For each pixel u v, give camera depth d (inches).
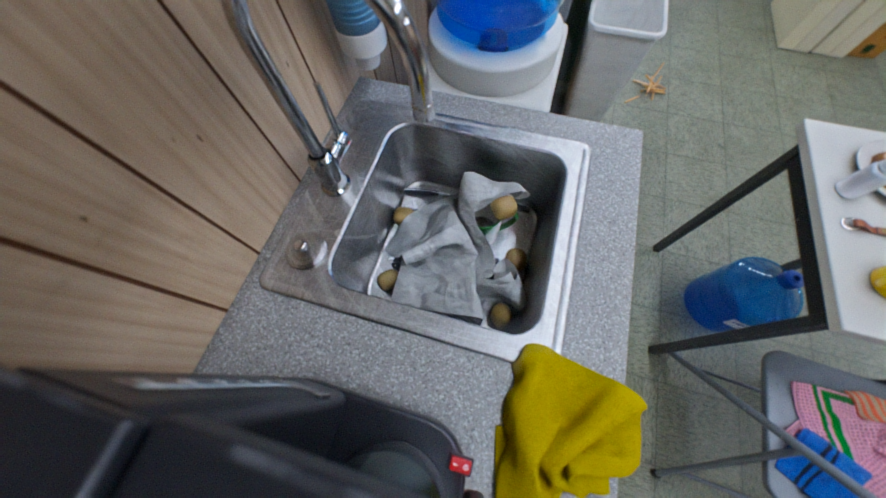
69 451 4.66
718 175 64.45
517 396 15.66
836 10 69.50
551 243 20.82
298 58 19.50
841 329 24.39
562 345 17.67
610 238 20.29
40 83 9.59
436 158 27.07
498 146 23.94
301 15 18.87
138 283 13.85
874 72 74.69
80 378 5.99
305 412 11.15
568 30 65.63
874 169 26.28
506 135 23.65
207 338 18.15
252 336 18.37
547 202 25.81
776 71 75.52
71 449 4.67
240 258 19.04
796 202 32.43
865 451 29.89
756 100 72.10
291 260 19.78
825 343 51.41
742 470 45.02
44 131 9.92
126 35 11.27
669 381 49.73
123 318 13.54
